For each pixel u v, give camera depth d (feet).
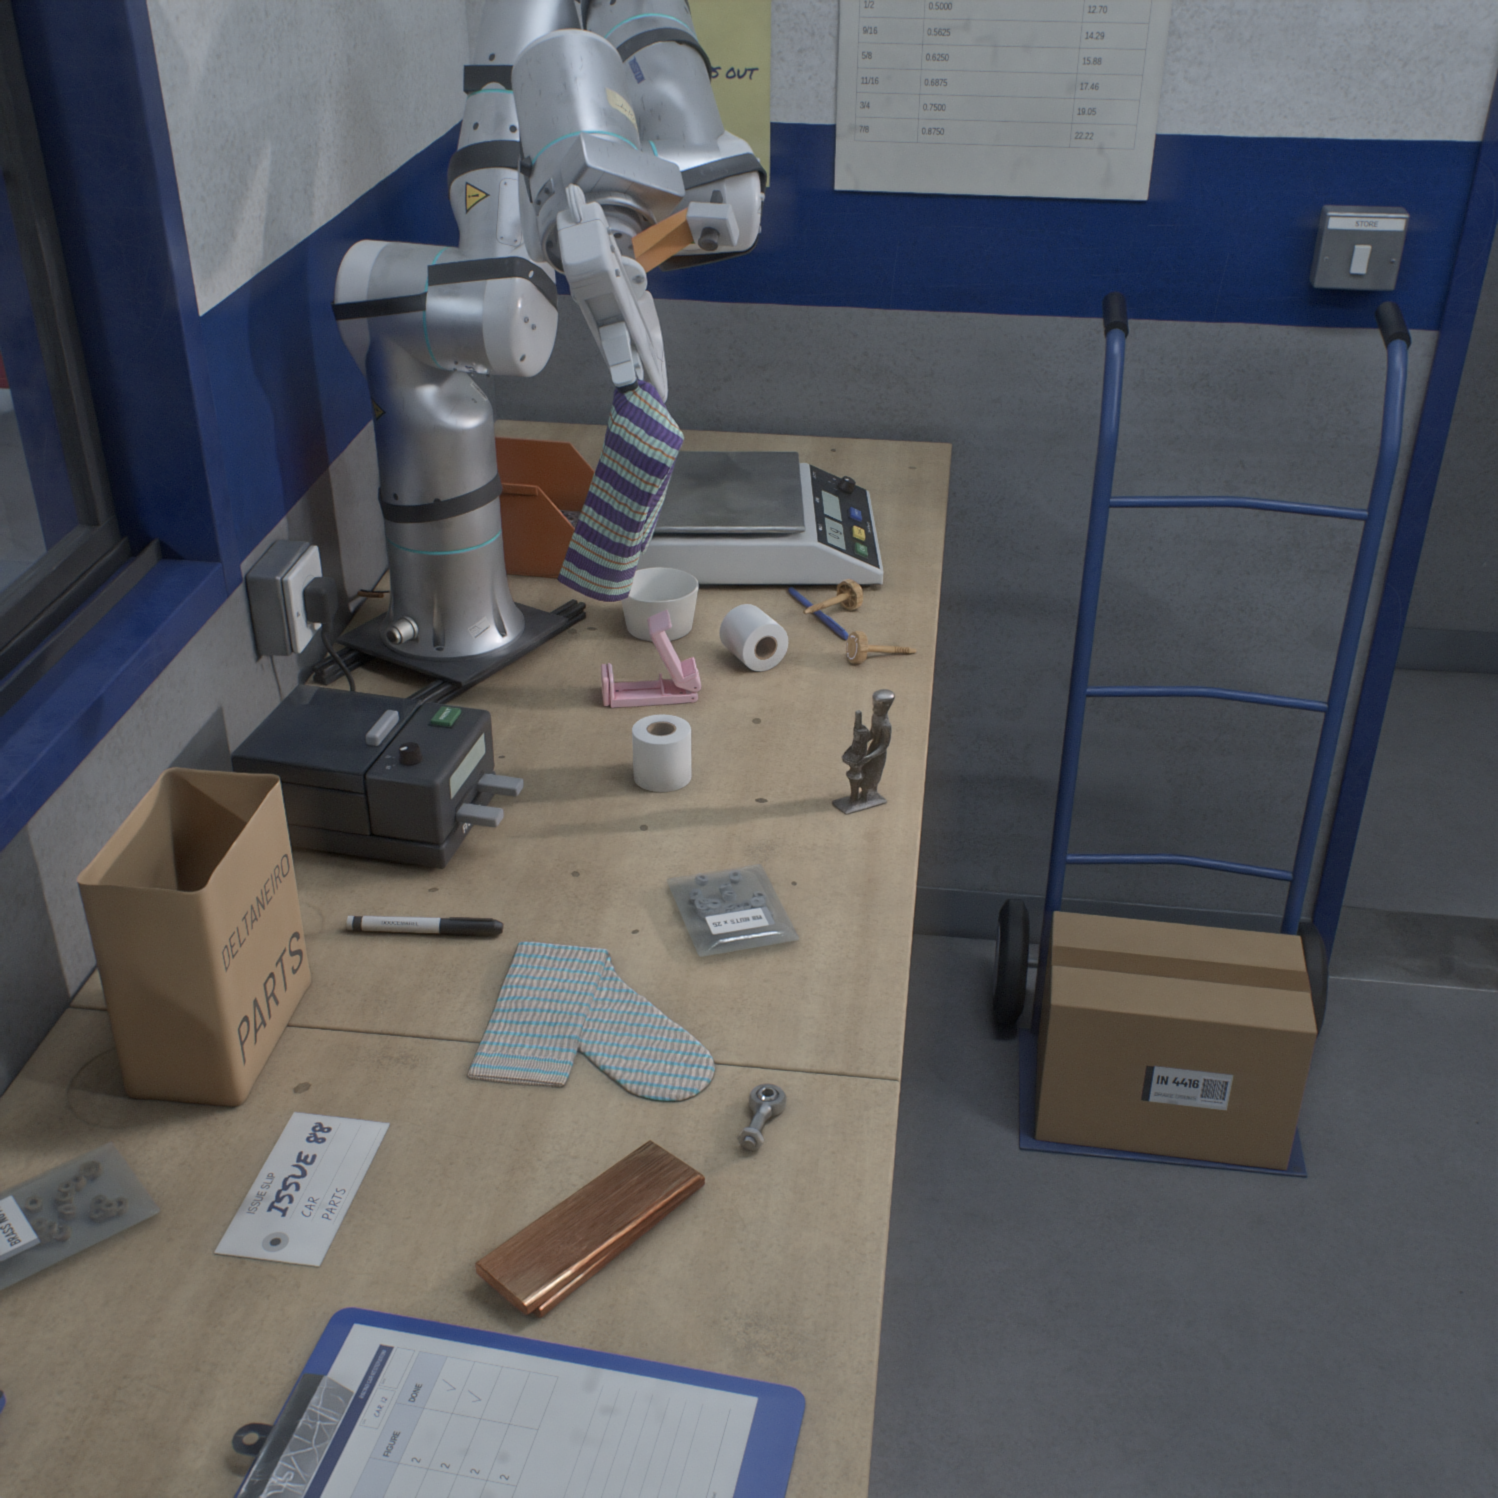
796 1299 3.835
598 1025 4.602
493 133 5.632
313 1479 3.430
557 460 7.249
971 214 7.819
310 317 6.089
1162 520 8.440
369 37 6.491
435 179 7.382
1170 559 8.538
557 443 7.210
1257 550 8.458
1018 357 8.121
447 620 6.167
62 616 5.032
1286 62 7.348
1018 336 8.072
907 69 7.531
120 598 5.163
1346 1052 9.031
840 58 7.543
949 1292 7.641
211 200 5.248
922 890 9.704
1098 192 7.690
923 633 6.602
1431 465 8.101
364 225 6.564
